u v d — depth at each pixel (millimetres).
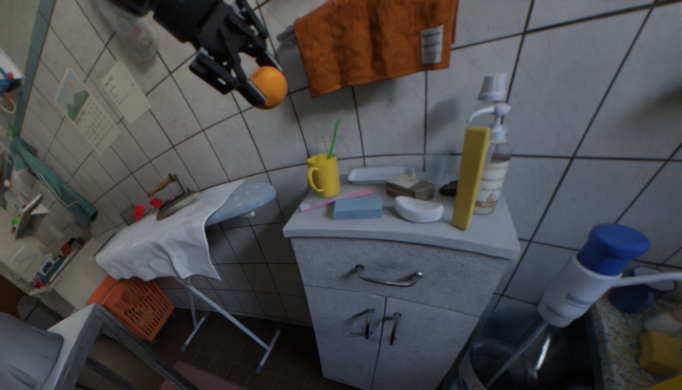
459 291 325
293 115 391
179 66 346
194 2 83
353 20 139
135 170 792
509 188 240
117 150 707
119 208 1085
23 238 1865
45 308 3124
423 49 132
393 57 161
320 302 623
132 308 1726
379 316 532
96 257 974
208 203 623
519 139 163
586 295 161
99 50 319
